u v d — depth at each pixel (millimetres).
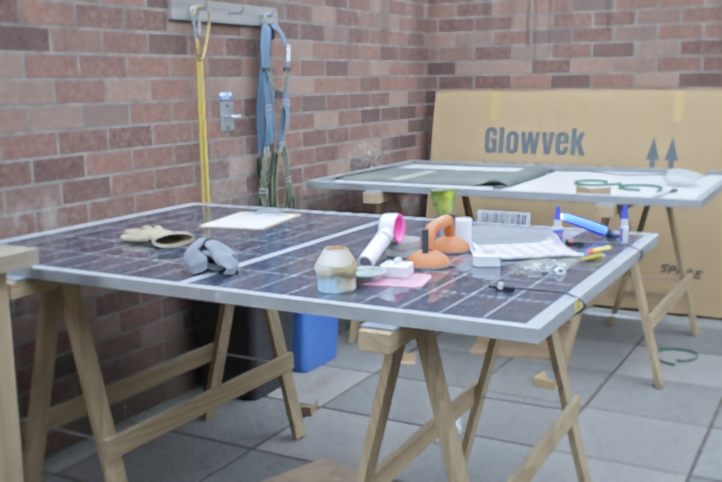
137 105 3339
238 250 2501
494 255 2242
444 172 4629
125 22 3254
